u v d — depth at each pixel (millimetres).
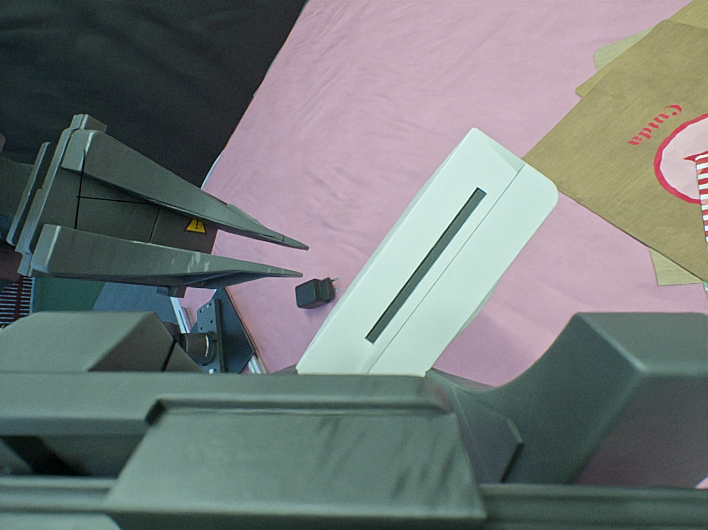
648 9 311
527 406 51
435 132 432
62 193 128
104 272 134
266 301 574
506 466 57
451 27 456
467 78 420
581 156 317
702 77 272
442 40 460
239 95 772
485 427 65
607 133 307
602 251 291
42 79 558
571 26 353
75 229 124
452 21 457
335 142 556
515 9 400
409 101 473
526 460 52
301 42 703
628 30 318
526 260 328
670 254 260
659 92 287
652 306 262
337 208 515
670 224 264
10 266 199
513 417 56
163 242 179
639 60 303
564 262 307
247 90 773
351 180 510
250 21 686
